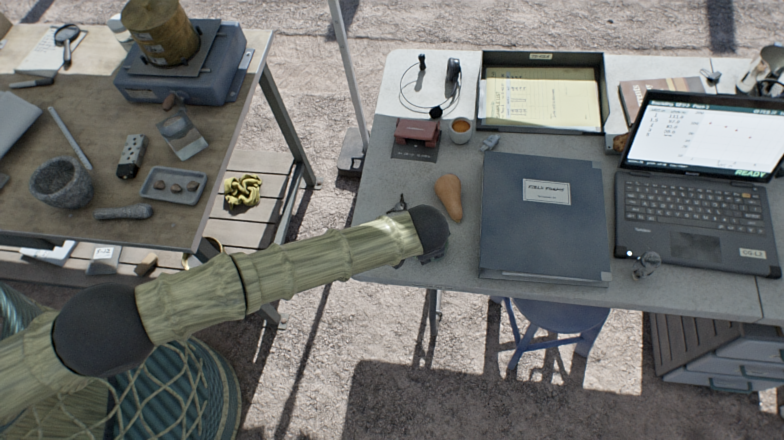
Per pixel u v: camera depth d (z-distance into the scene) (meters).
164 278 0.613
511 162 1.200
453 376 1.743
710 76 1.318
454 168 1.277
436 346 1.799
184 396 1.582
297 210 2.139
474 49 2.492
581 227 1.117
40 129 1.411
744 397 1.619
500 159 1.205
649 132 1.106
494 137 1.276
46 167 1.227
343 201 2.137
